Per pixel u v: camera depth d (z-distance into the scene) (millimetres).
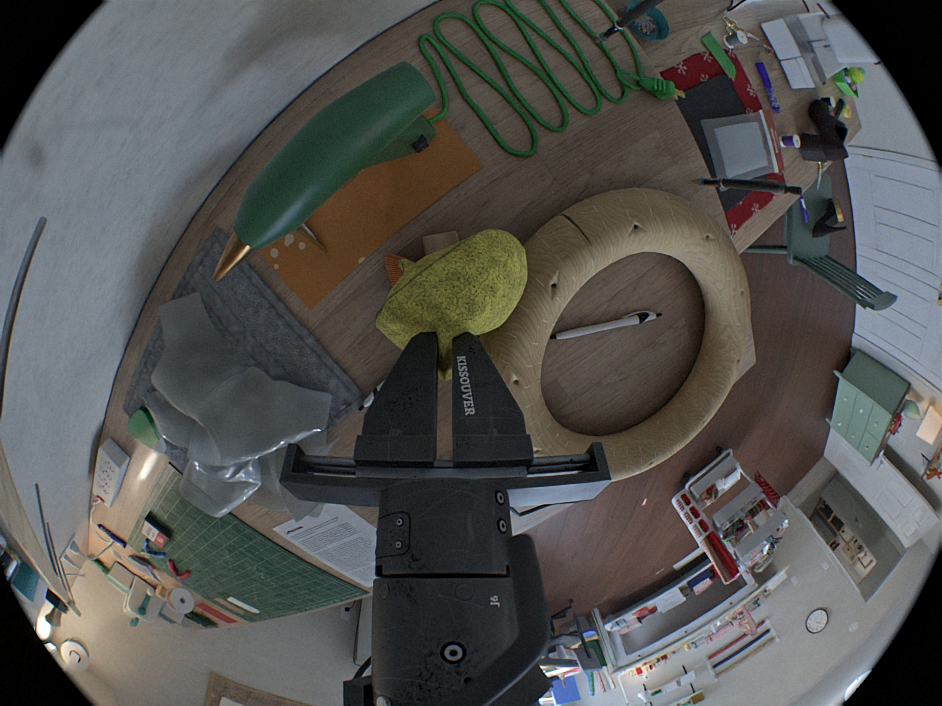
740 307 285
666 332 357
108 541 490
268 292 284
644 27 289
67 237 90
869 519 2178
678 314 348
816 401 1960
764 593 1981
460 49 209
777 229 1205
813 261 788
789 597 1796
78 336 160
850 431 1732
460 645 77
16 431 89
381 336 323
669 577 2944
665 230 242
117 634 461
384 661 77
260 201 133
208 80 110
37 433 129
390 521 113
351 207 265
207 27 71
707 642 2070
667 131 252
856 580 2320
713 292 294
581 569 2336
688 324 356
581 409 391
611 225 239
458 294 188
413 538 104
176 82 89
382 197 264
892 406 1112
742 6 226
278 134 223
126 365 292
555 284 258
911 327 882
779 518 1224
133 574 580
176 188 179
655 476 1878
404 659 75
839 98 283
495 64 218
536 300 260
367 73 211
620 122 248
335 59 195
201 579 538
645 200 236
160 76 75
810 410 1995
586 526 2013
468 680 72
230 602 596
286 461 133
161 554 476
